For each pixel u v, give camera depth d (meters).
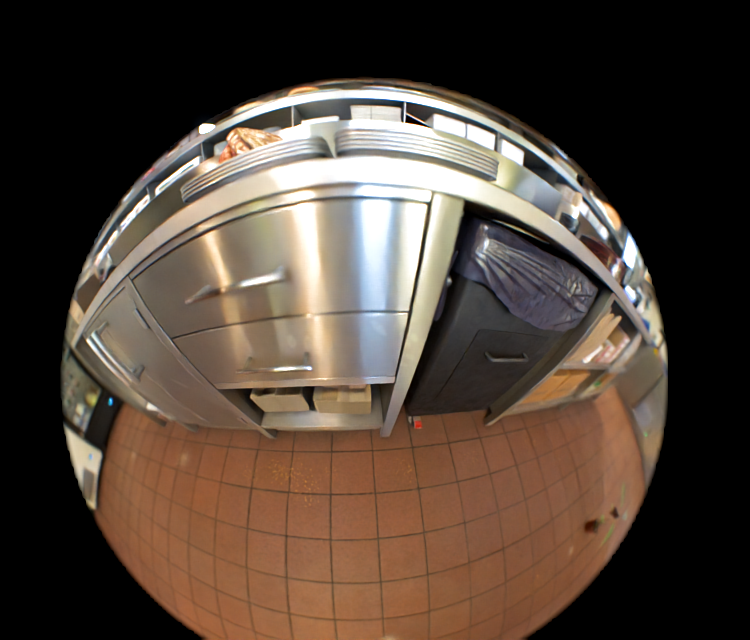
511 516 0.556
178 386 0.418
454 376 0.516
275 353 0.346
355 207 0.154
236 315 0.260
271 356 0.352
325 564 0.493
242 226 0.149
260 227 0.157
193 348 0.303
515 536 0.489
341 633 0.275
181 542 0.406
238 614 0.246
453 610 0.319
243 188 0.107
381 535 0.575
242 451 0.770
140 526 0.335
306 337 0.318
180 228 0.113
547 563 0.328
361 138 0.091
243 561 0.447
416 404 0.676
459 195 0.129
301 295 0.248
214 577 0.349
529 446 0.761
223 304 0.237
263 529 0.558
